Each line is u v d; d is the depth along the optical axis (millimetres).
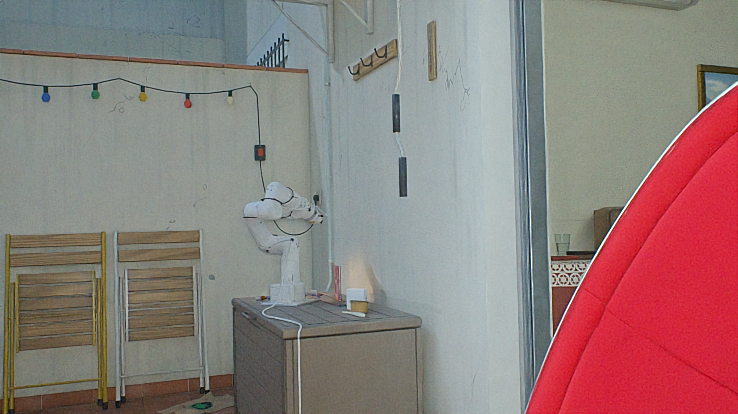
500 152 2040
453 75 2179
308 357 2159
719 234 844
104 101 3376
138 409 3174
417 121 2441
